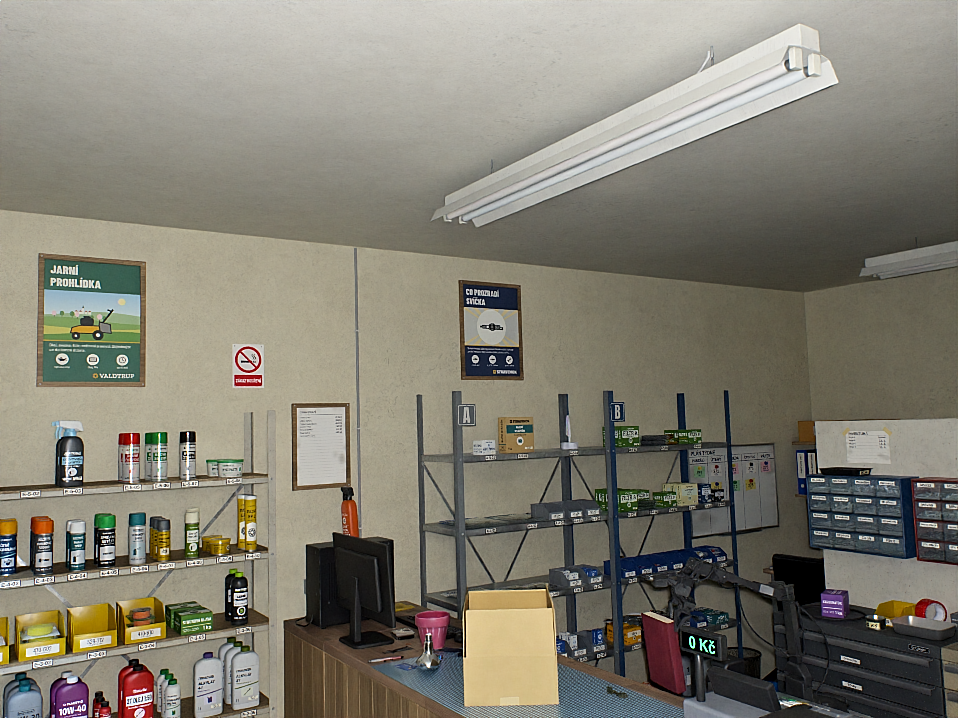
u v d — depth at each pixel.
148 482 3.270
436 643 3.271
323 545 3.748
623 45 2.055
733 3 1.864
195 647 3.641
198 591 3.668
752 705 2.013
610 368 5.135
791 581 5.342
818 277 5.611
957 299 5.338
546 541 4.747
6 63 2.062
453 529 4.026
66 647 3.173
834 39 2.059
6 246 3.374
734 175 3.186
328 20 1.887
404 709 2.838
